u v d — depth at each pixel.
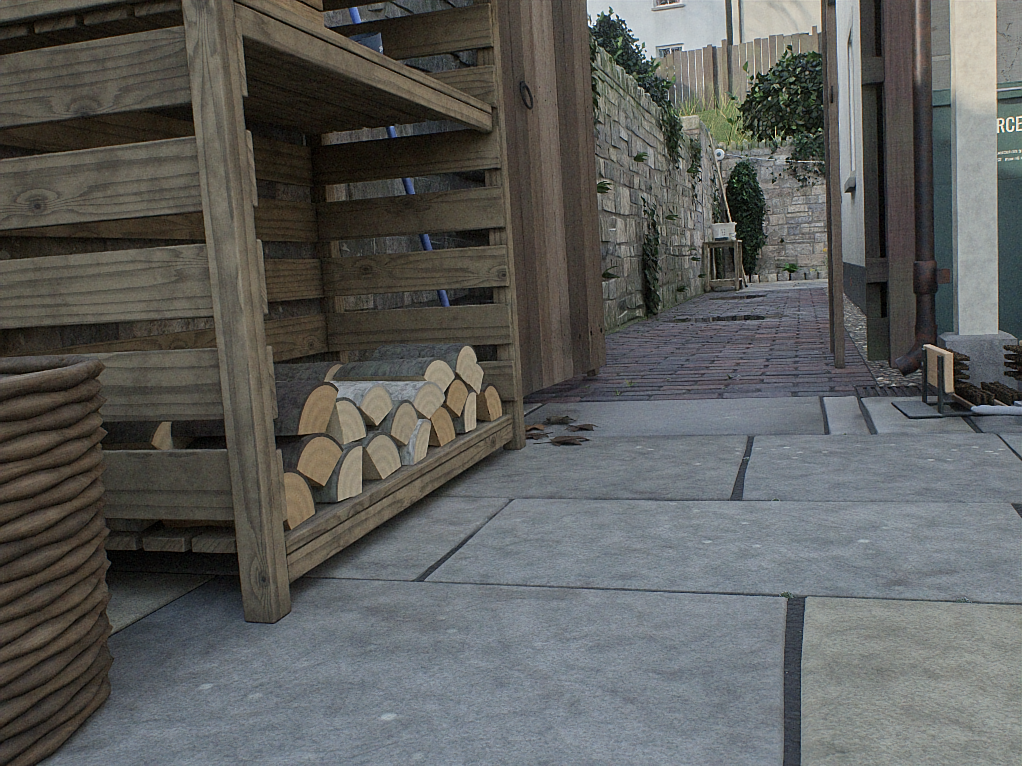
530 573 1.327
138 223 1.684
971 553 1.289
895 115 3.202
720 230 11.757
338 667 1.048
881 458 1.905
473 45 2.133
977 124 2.583
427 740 0.870
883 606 1.121
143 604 1.305
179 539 1.294
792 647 1.036
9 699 0.840
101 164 1.231
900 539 1.369
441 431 1.858
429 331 2.253
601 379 3.515
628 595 1.214
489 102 2.139
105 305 1.258
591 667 1.004
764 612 1.127
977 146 2.590
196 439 1.441
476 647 1.078
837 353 3.383
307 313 2.318
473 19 2.126
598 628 1.111
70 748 0.901
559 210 3.152
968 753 0.787
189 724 0.935
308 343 2.249
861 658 0.983
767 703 0.897
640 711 0.898
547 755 0.829
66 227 1.518
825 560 1.297
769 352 4.100
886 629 1.053
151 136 1.724
